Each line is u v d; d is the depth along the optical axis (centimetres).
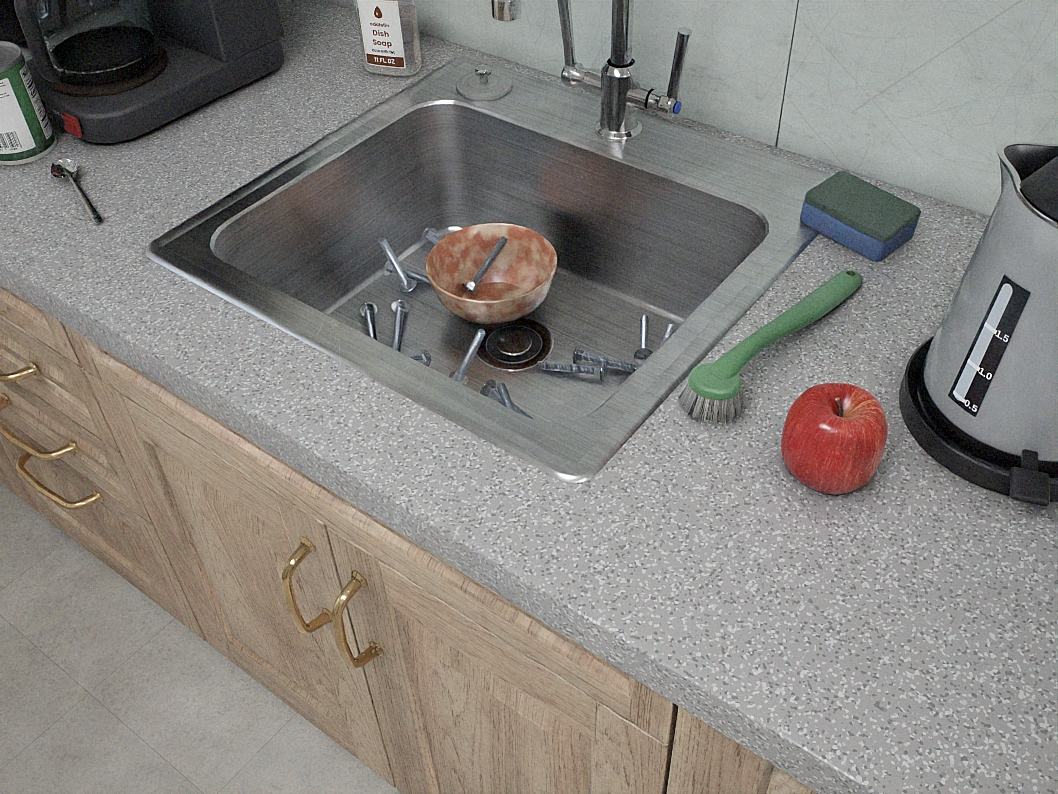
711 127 116.4
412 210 127.9
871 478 78.5
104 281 99.3
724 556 73.7
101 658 174.4
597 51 120.8
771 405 84.4
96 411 124.4
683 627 69.5
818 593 71.2
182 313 95.4
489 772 113.5
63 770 160.2
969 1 92.2
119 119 115.0
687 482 78.7
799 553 73.6
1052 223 65.7
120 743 163.2
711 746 78.6
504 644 91.1
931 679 66.2
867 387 85.6
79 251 103.0
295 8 142.8
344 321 120.5
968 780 61.4
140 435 119.5
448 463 80.9
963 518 75.4
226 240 106.0
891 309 92.6
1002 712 64.4
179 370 89.8
